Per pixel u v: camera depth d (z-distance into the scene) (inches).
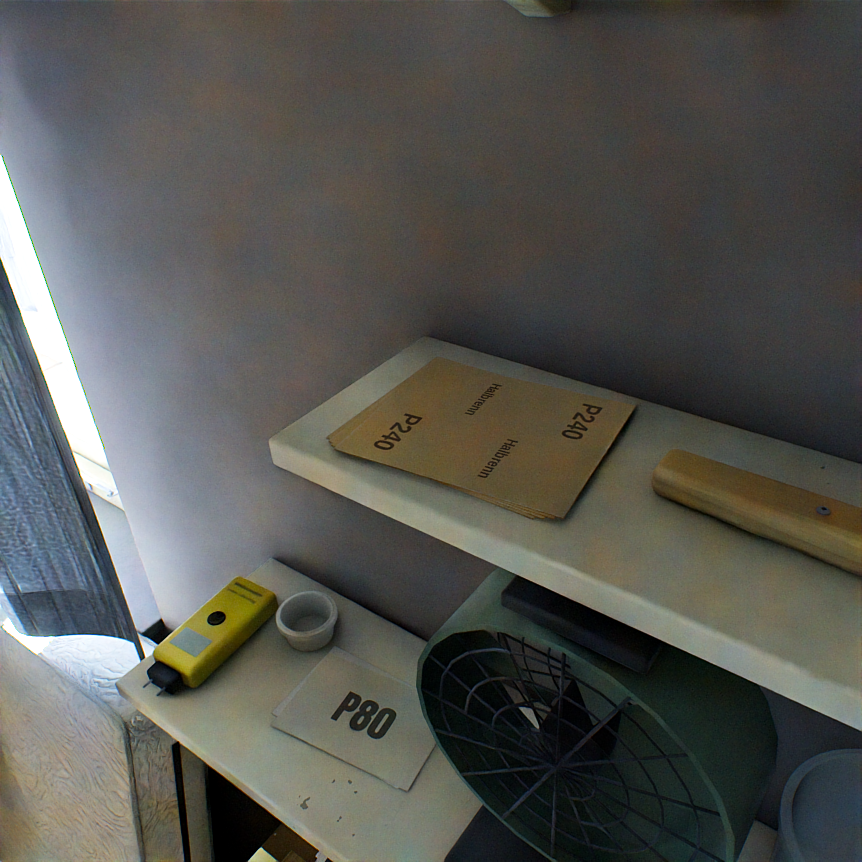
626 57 15.73
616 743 18.57
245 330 28.08
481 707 22.35
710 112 15.28
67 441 34.57
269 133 22.67
